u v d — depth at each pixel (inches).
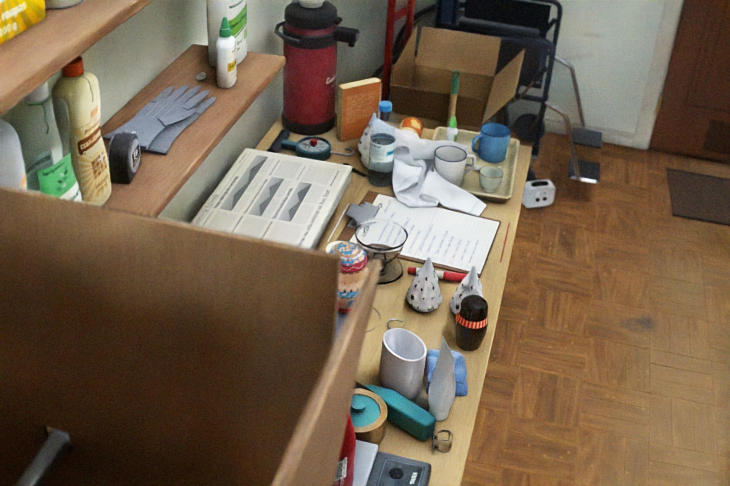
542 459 92.74
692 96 144.43
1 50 36.93
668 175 144.96
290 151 87.40
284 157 83.26
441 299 67.87
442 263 72.78
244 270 27.47
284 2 91.84
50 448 33.35
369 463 52.15
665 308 115.38
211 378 29.94
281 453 30.73
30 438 34.49
